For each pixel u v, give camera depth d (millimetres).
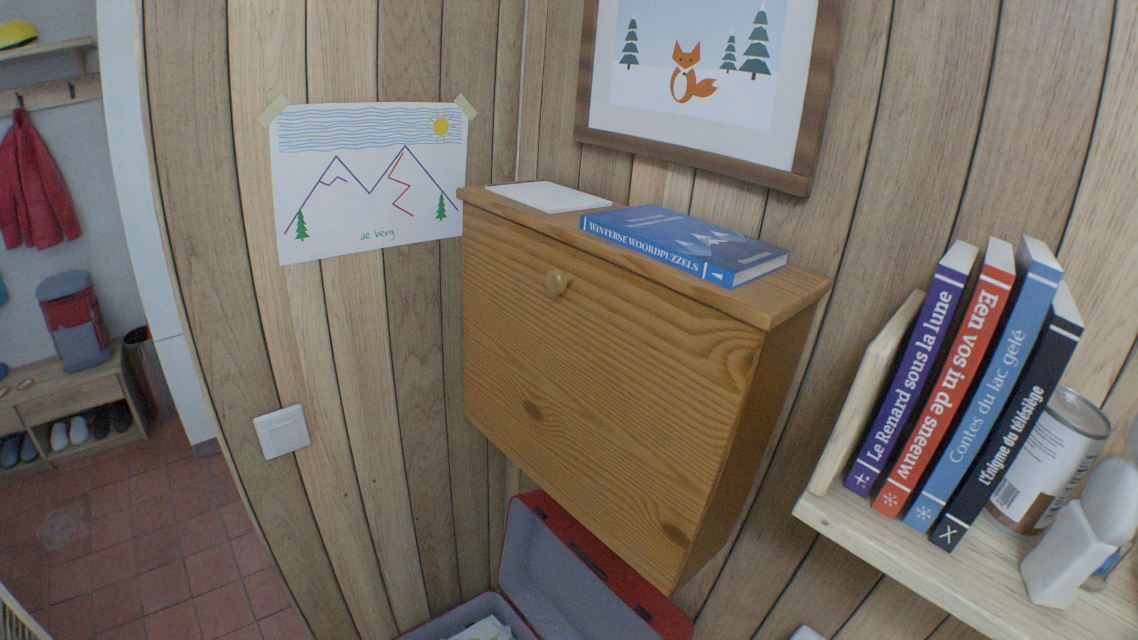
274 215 577
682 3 489
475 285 712
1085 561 190
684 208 584
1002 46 277
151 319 1620
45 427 1725
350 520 857
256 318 611
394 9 567
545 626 967
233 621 1323
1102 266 257
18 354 1644
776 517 580
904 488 297
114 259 1890
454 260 802
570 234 521
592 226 513
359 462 824
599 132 631
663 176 595
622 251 475
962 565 263
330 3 511
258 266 588
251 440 666
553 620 983
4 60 1088
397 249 723
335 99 571
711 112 508
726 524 591
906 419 294
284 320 641
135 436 1975
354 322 720
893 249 406
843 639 524
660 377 483
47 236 1512
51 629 1051
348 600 932
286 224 593
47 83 1372
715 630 711
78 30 1388
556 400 629
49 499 1527
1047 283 205
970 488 258
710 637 724
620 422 545
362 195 651
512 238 614
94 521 1511
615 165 649
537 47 699
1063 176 269
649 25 531
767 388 459
